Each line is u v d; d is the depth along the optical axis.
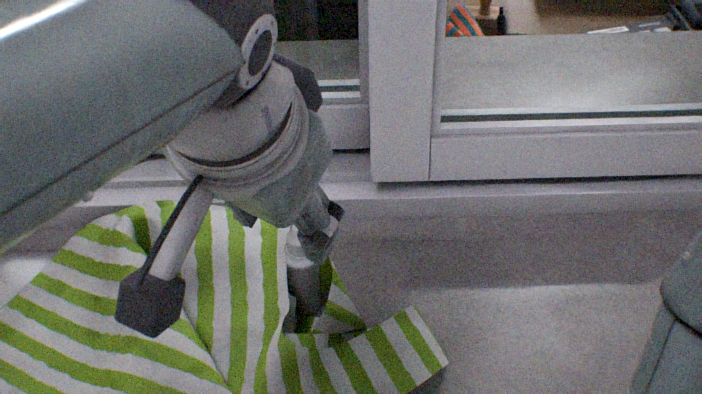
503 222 0.766
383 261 0.742
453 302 0.715
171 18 0.342
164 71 0.334
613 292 0.718
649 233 0.756
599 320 0.702
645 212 0.770
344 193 0.761
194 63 0.349
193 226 0.484
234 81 0.389
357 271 0.736
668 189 0.758
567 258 0.741
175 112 0.346
